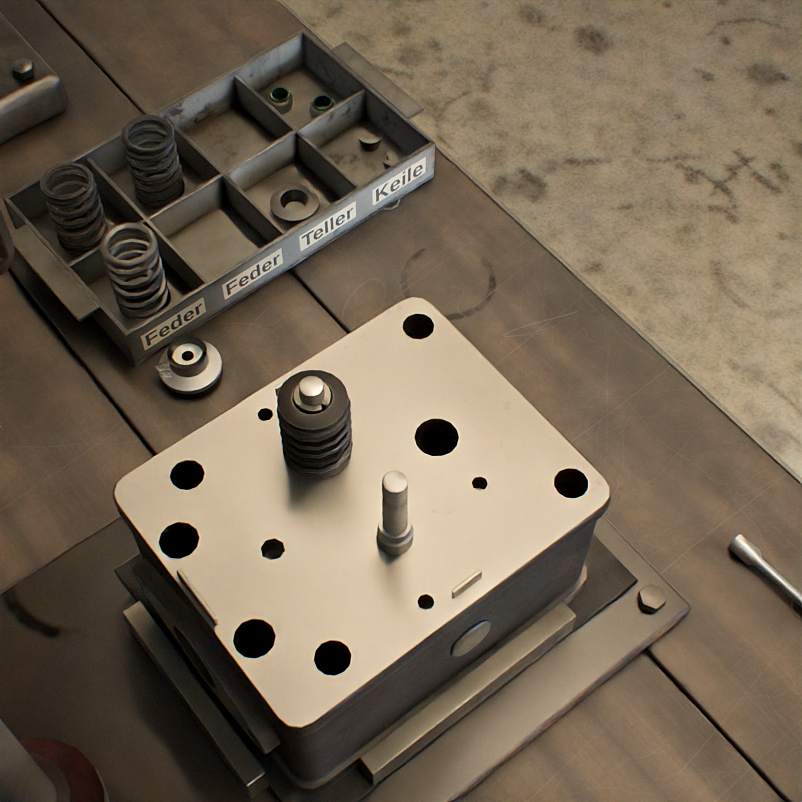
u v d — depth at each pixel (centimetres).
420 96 220.5
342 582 60.3
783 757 68.4
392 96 90.0
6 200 84.8
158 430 79.3
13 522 75.8
